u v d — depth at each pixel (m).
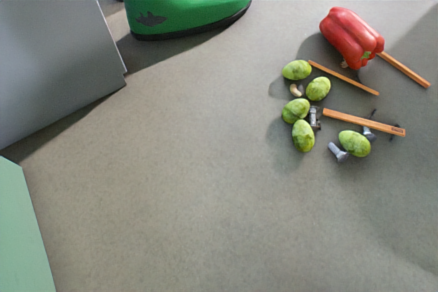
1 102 0.551
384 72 0.747
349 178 0.629
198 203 0.605
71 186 0.618
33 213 0.582
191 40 0.789
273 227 0.585
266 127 0.680
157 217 0.593
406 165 0.641
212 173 0.632
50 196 0.609
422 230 0.582
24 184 0.604
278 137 0.669
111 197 0.609
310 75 0.742
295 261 0.558
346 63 0.745
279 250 0.566
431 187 0.619
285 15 0.829
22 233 0.509
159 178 0.627
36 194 0.610
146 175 0.630
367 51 0.694
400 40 0.792
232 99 0.711
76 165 0.638
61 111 0.668
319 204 0.605
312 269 0.551
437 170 0.635
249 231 0.582
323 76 0.741
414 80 0.737
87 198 0.608
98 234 0.577
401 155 0.651
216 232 0.581
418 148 0.658
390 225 0.586
